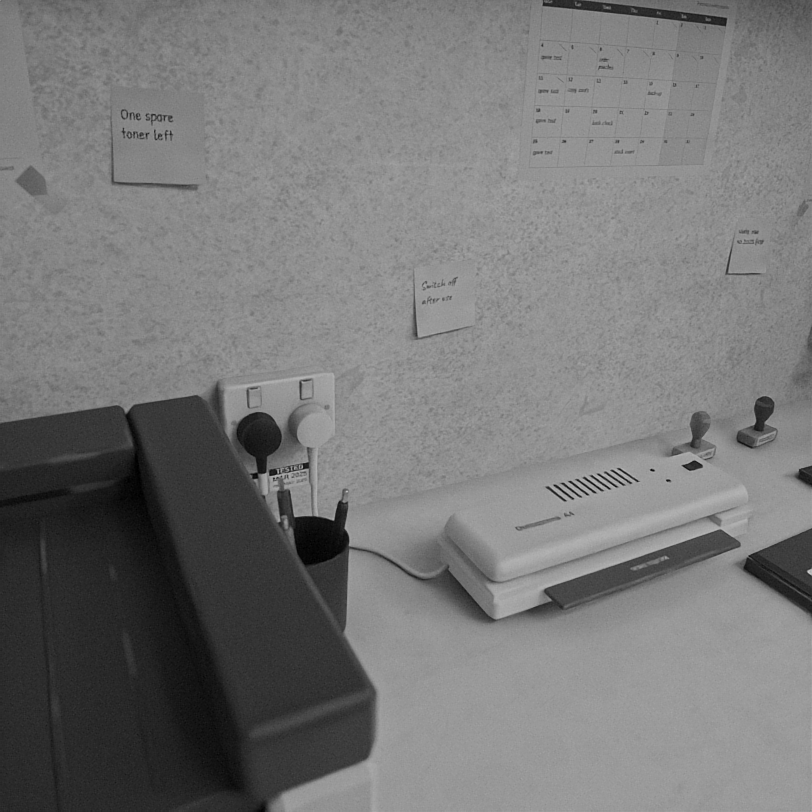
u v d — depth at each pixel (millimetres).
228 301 685
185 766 328
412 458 861
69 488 510
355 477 834
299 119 648
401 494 876
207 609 362
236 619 356
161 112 594
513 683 605
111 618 417
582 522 705
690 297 973
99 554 472
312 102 648
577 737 555
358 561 753
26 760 325
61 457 501
